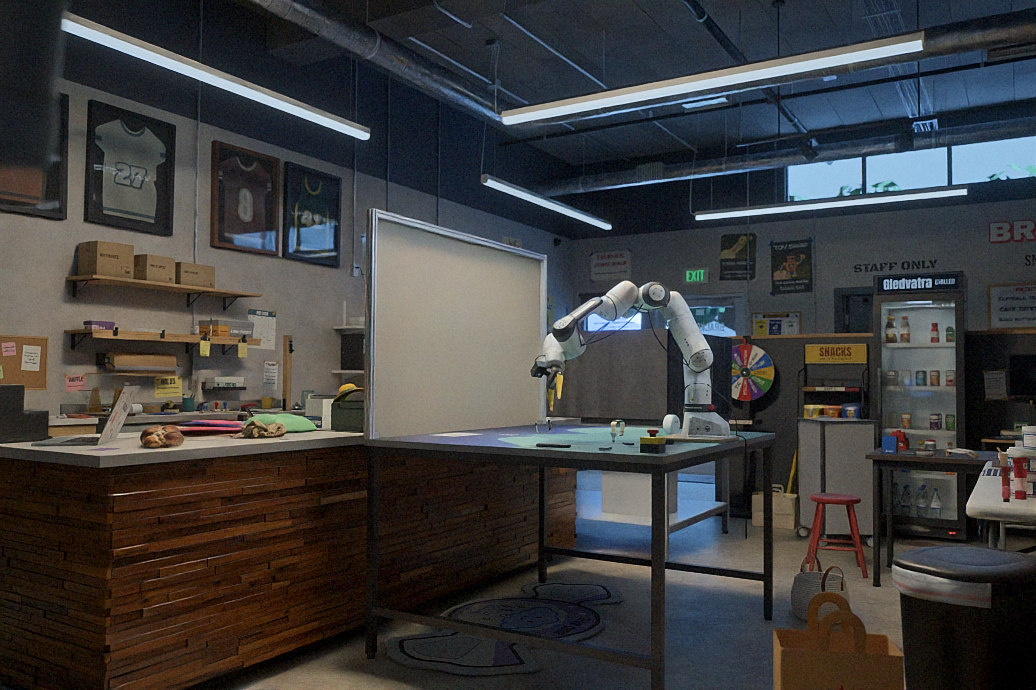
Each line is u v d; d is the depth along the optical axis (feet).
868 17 21.283
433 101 27.694
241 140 20.852
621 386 17.544
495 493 14.790
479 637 11.943
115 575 8.608
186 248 19.442
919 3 20.462
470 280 13.475
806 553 18.146
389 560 12.326
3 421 9.759
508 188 23.691
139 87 18.446
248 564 10.071
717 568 13.484
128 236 18.180
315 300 22.970
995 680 7.405
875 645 7.708
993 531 9.319
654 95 15.677
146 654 8.903
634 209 34.762
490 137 30.641
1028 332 20.446
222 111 20.365
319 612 11.068
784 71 14.409
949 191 23.696
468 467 14.089
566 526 17.070
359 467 11.803
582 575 15.961
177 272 18.360
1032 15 16.779
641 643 11.858
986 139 24.764
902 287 20.119
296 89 22.458
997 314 27.688
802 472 20.116
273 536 10.431
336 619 11.343
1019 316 27.355
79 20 12.931
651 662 9.052
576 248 36.132
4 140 2.331
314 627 10.984
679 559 17.451
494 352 14.069
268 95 16.180
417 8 18.953
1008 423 20.634
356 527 11.713
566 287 35.585
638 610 13.560
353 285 24.281
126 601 8.714
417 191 26.904
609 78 25.784
